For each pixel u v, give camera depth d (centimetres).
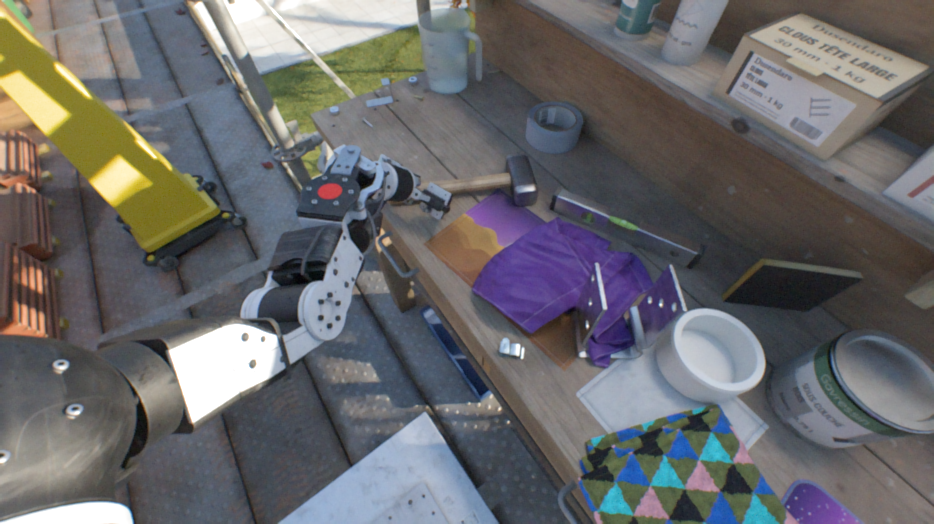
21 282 141.0
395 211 68.6
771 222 57.0
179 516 114.2
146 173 140.8
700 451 45.1
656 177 70.4
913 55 37.6
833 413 41.6
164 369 23.2
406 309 151.1
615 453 45.4
